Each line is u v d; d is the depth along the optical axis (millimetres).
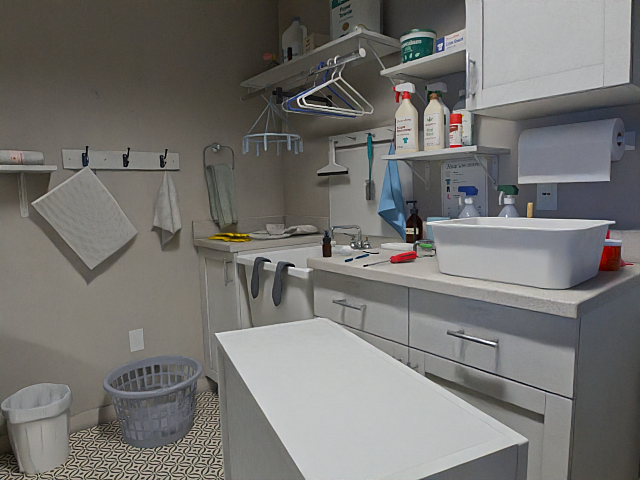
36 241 1941
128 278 2211
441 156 1659
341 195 2339
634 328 1167
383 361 978
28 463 1745
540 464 985
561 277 970
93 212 2084
